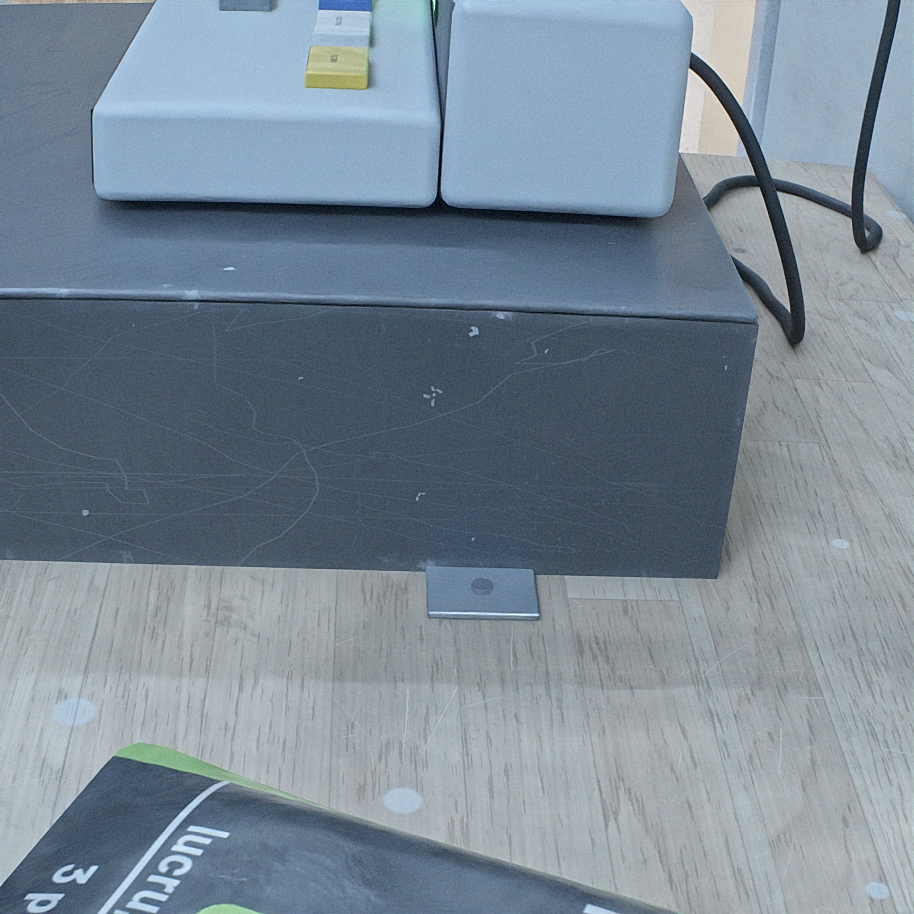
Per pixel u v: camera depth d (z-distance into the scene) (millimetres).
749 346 557
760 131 1390
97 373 545
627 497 588
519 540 594
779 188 986
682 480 585
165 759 461
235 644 552
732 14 2966
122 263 549
